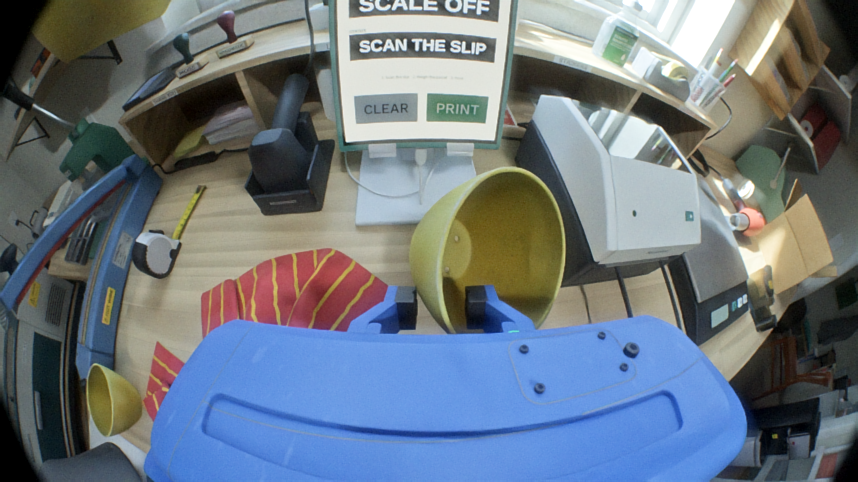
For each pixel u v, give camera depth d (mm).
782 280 298
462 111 232
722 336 265
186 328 219
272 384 61
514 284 176
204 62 228
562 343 77
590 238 212
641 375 59
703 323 249
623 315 278
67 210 97
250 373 63
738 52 226
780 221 307
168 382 179
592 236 209
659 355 64
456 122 241
